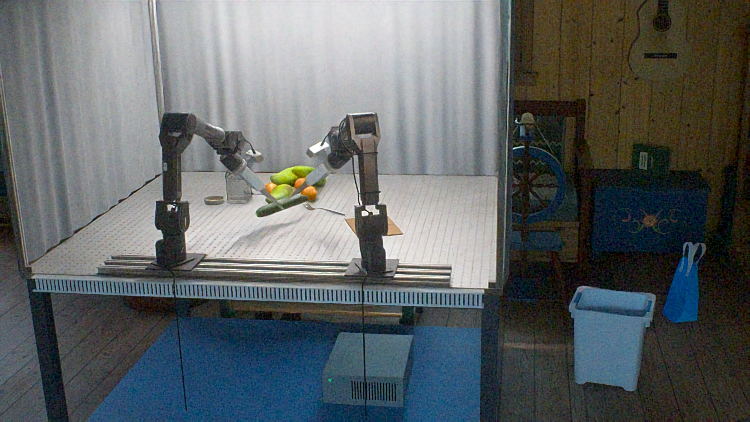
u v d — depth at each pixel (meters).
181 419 3.028
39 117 2.732
